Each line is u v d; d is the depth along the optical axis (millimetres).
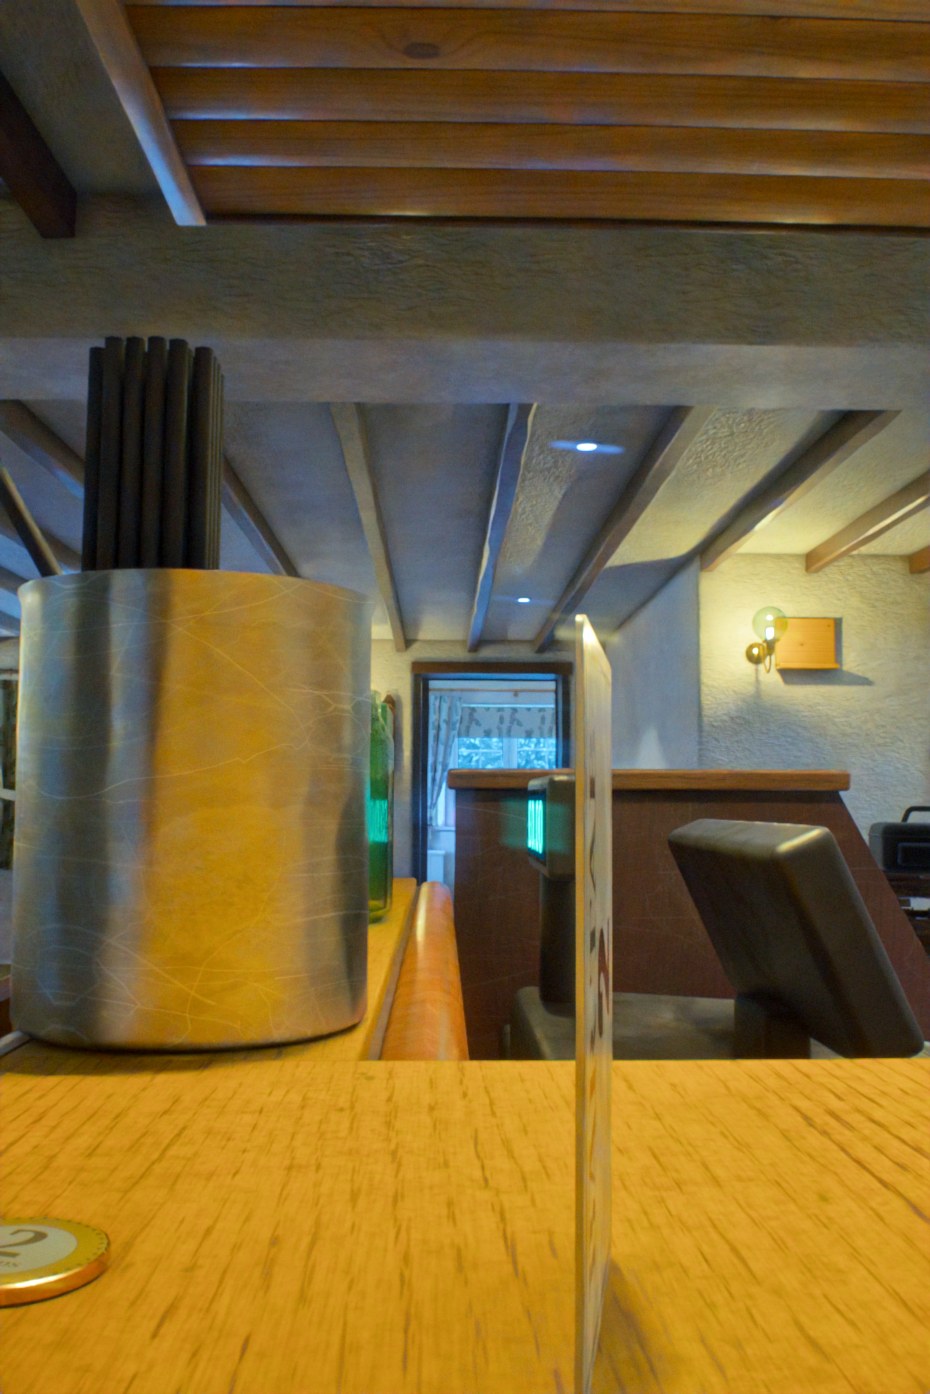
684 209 1448
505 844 1009
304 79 1185
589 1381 130
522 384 2268
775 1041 501
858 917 431
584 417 3257
